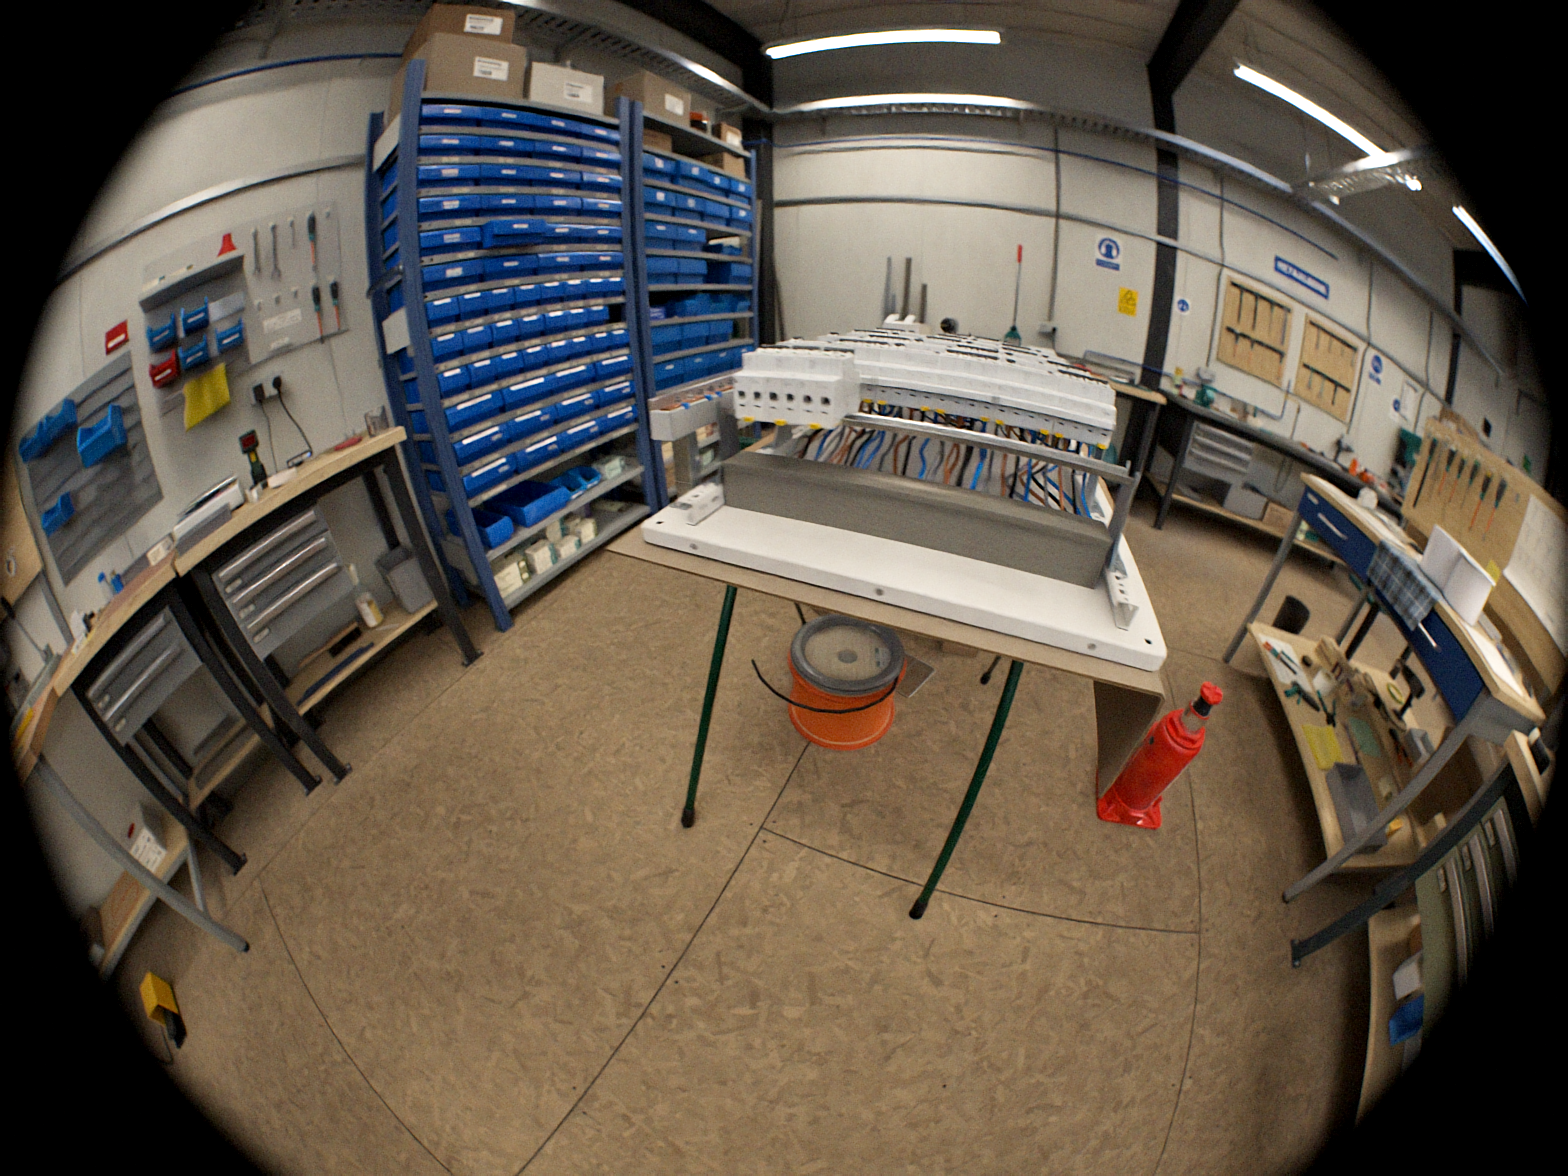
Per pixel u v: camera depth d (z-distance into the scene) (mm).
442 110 583
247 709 660
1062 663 346
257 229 420
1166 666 1373
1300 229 1016
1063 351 2632
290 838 700
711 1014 626
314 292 745
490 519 1579
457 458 1239
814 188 2678
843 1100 463
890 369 497
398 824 875
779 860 936
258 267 505
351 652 1134
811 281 3153
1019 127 1787
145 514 377
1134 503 2706
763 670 1465
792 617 1691
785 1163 342
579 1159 292
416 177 675
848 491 468
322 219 635
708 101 1951
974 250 2517
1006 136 1879
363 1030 359
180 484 502
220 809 604
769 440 850
